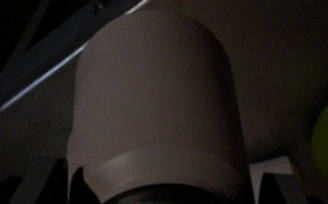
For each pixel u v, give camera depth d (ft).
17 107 1.144
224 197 0.389
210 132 0.415
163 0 1.048
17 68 1.552
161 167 0.381
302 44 1.101
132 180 0.380
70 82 1.121
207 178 0.387
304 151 1.222
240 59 1.111
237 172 0.398
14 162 1.207
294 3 1.060
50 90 1.128
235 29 1.081
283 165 1.122
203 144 0.396
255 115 1.174
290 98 1.158
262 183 0.409
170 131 0.399
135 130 0.404
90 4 1.570
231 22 1.074
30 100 1.137
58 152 1.199
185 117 0.419
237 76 1.129
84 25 1.407
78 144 0.451
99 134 0.424
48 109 1.149
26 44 1.927
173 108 0.426
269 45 1.099
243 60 1.113
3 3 3.988
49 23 2.221
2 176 1.223
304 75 1.133
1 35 4.102
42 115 1.155
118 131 0.411
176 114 0.420
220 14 1.065
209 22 1.072
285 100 1.159
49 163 0.388
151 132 0.398
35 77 1.136
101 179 0.389
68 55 1.101
